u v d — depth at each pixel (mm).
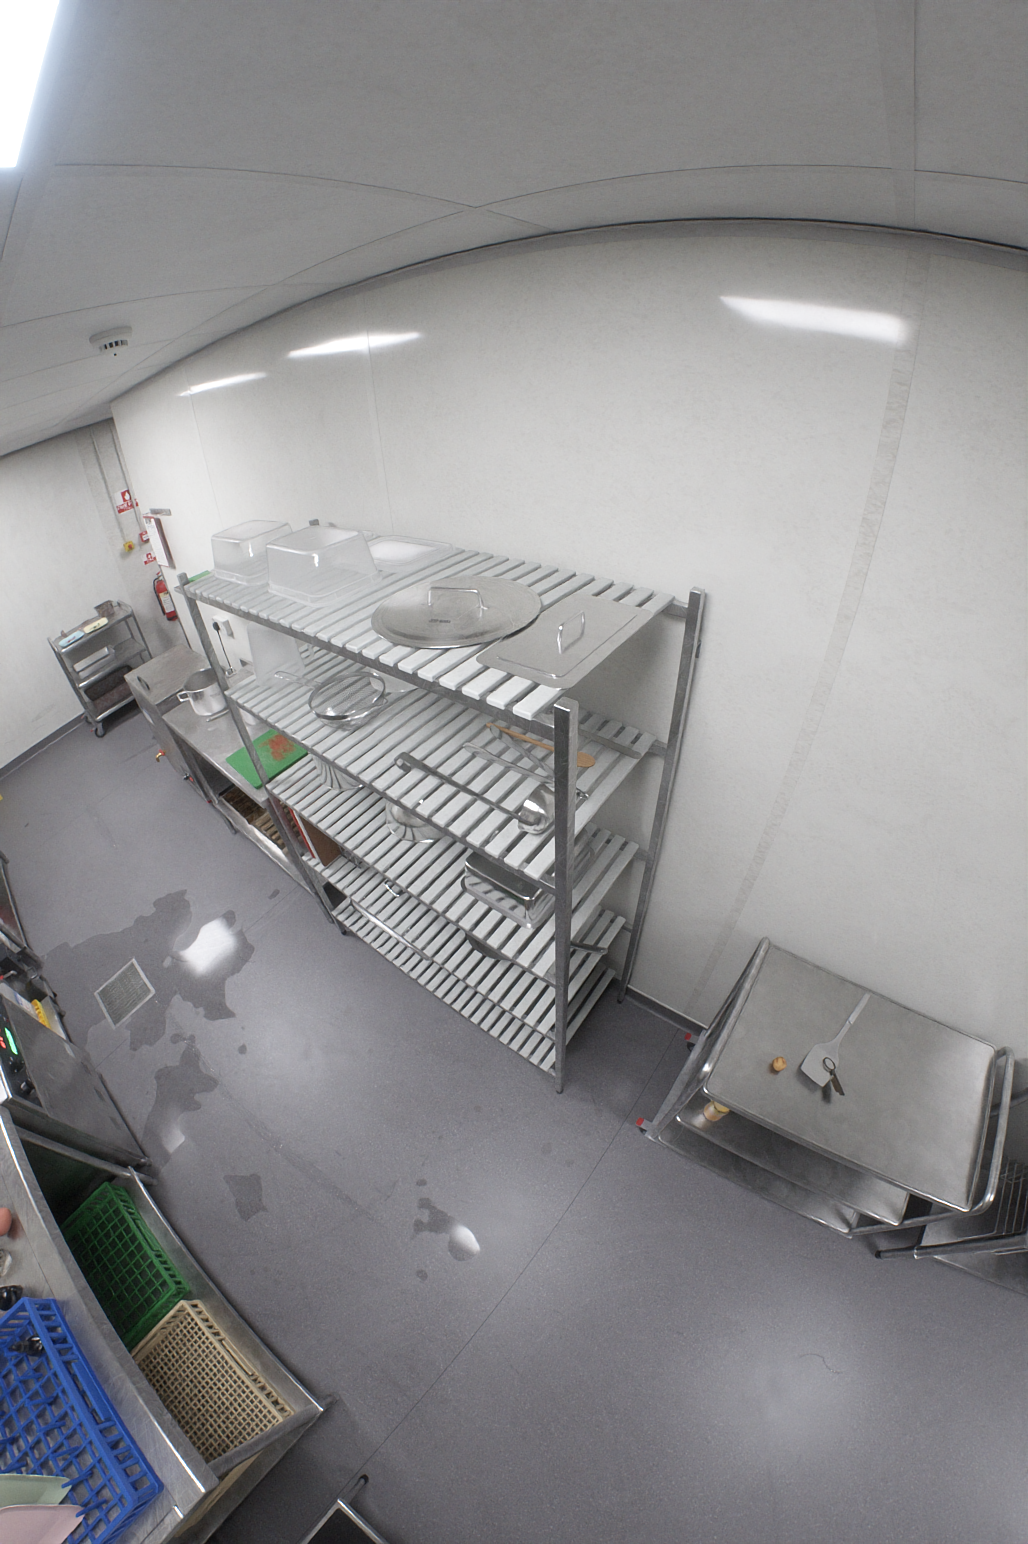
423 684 817
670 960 1830
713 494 870
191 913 2484
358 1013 2124
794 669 976
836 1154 955
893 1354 984
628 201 514
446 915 1349
